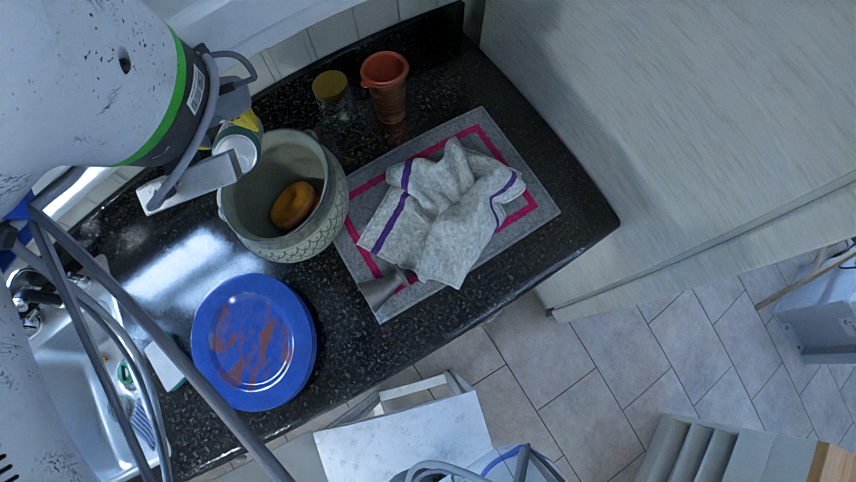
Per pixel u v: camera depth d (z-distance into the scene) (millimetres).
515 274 727
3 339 105
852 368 1428
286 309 671
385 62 686
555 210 756
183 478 617
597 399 1491
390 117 789
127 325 705
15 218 123
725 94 378
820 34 229
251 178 666
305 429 1481
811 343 1423
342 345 696
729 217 472
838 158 270
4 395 93
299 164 704
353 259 736
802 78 270
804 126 294
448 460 682
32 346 683
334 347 695
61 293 140
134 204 743
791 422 1381
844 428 1335
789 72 281
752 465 779
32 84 84
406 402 1514
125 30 119
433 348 698
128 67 127
